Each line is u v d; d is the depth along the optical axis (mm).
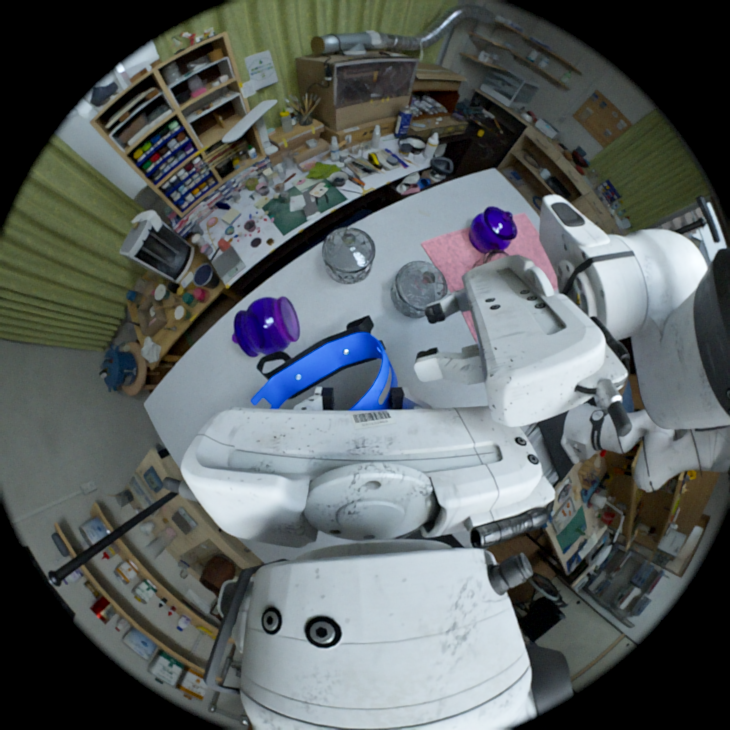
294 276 527
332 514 89
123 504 550
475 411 140
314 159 745
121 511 510
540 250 585
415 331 544
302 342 524
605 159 615
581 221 100
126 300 855
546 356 86
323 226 847
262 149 603
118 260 625
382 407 186
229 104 359
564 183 1229
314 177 733
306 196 656
